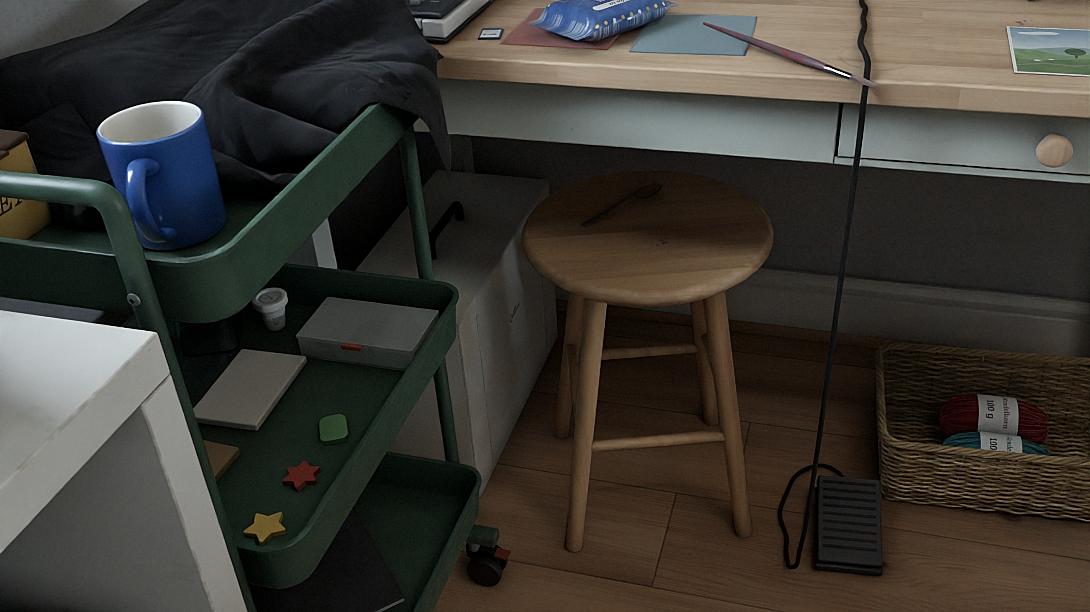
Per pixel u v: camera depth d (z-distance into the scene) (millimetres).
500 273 1580
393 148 1903
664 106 1109
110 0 1154
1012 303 1763
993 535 1494
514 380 1715
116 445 700
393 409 1040
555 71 1090
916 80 995
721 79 1044
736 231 1347
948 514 1531
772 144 1099
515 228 1639
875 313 1845
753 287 1886
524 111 1160
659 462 1656
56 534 782
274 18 1020
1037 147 996
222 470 1026
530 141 1871
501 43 1137
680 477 1625
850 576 1447
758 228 1349
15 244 745
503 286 1602
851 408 1737
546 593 1452
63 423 604
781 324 1913
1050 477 1510
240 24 1013
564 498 1602
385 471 1393
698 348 1607
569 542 1506
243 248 746
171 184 802
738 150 1113
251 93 920
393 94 931
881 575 1445
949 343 1836
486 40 1149
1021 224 1698
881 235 1779
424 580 1269
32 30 1051
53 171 930
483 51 1122
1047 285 1744
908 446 1471
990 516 1524
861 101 1001
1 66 922
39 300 784
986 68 1009
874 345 1869
